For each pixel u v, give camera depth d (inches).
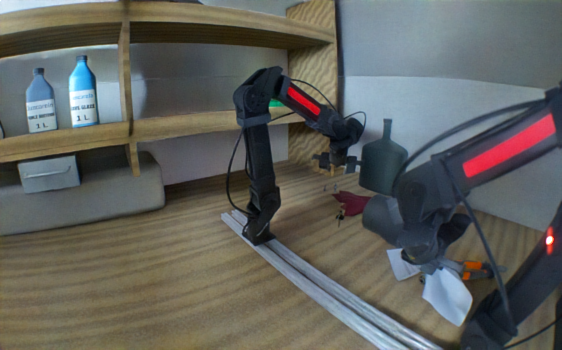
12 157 18.50
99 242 24.32
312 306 15.95
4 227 21.24
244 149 51.59
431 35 27.00
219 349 12.59
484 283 12.45
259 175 22.49
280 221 29.51
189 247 24.62
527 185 17.09
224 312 15.98
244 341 13.24
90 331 12.58
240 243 25.31
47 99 23.59
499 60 18.64
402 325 11.48
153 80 39.09
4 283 14.37
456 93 26.28
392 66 34.31
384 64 35.57
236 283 19.25
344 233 25.55
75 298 15.49
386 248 21.57
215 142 47.90
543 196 14.63
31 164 19.97
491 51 19.39
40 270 17.77
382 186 33.91
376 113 39.89
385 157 33.01
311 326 14.02
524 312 3.73
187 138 44.84
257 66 48.36
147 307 16.01
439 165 8.56
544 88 13.38
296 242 24.88
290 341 12.95
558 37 9.77
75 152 23.66
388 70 35.14
